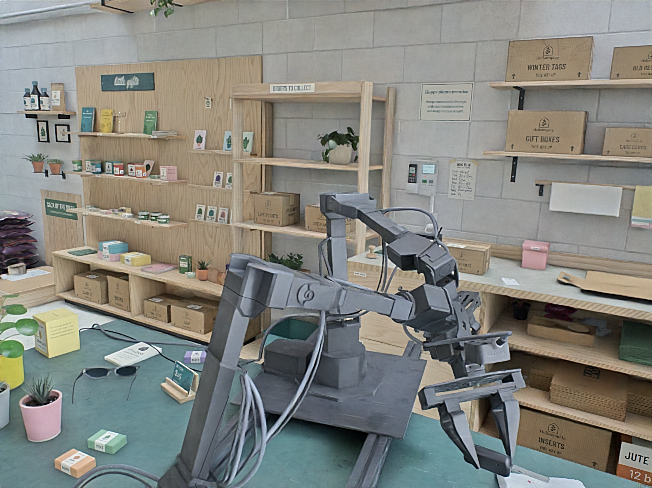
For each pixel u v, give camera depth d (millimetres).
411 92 2913
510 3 2578
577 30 2448
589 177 2523
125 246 4193
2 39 4861
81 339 1526
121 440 1013
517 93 2629
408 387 1202
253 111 3473
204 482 559
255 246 3655
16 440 1027
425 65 2847
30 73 4722
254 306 563
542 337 2365
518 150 2492
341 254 1186
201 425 565
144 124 3991
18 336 3756
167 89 3846
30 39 4639
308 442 1053
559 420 2315
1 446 1007
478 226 2841
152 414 1137
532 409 2381
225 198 3727
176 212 4009
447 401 706
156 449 1013
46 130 4708
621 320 2542
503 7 2597
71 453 963
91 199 4528
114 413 1136
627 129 2254
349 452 1025
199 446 561
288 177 3439
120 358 1389
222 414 570
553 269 2561
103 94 4223
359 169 2714
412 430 1109
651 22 2297
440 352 745
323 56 3160
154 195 4106
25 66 4744
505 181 2729
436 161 2874
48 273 4815
